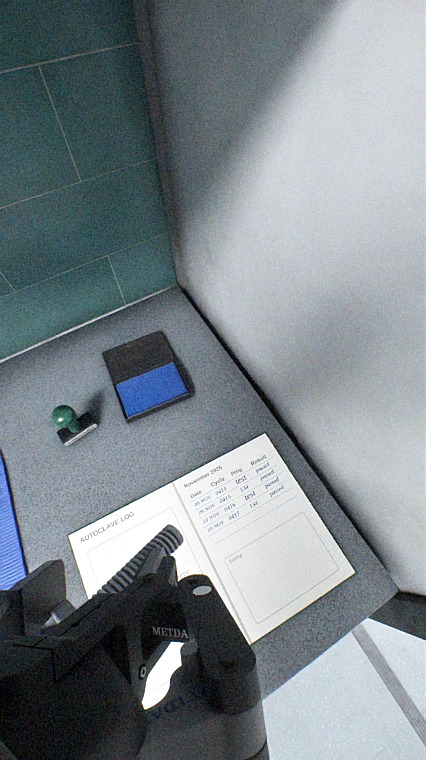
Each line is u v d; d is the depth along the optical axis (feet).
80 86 1.106
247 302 1.461
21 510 1.448
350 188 0.709
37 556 1.356
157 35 1.071
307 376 1.292
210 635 0.275
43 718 0.206
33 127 1.127
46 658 0.233
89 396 1.732
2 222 1.311
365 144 0.628
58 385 1.766
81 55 1.044
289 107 0.745
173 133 1.312
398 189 0.614
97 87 1.133
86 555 1.325
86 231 1.534
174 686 0.251
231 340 1.883
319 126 0.700
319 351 1.134
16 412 1.688
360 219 0.726
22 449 1.590
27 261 1.493
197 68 0.971
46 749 0.183
